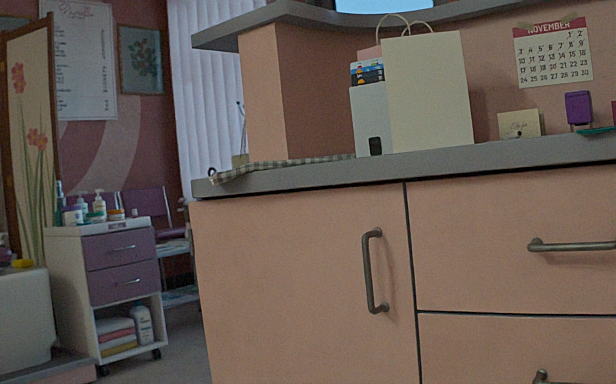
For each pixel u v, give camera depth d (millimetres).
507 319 630
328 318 793
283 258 835
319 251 792
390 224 718
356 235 752
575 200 571
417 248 697
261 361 885
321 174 751
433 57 729
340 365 787
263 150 1058
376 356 748
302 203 804
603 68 960
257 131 1064
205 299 955
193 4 4218
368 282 705
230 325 922
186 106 4275
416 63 733
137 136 4276
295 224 815
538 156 572
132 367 2416
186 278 4551
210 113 4154
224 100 4114
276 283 848
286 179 789
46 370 2041
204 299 957
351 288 764
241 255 890
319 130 1097
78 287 2281
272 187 806
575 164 1012
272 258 849
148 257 2469
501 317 634
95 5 3987
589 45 971
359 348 764
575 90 998
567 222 579
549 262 594
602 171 550
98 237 2280
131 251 2402
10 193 2700
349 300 768
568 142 550
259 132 1061
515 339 625
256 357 891
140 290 2422
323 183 750
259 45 1043
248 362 904
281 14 989
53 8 3708
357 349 766
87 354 2303
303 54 1075
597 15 953
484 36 1101
